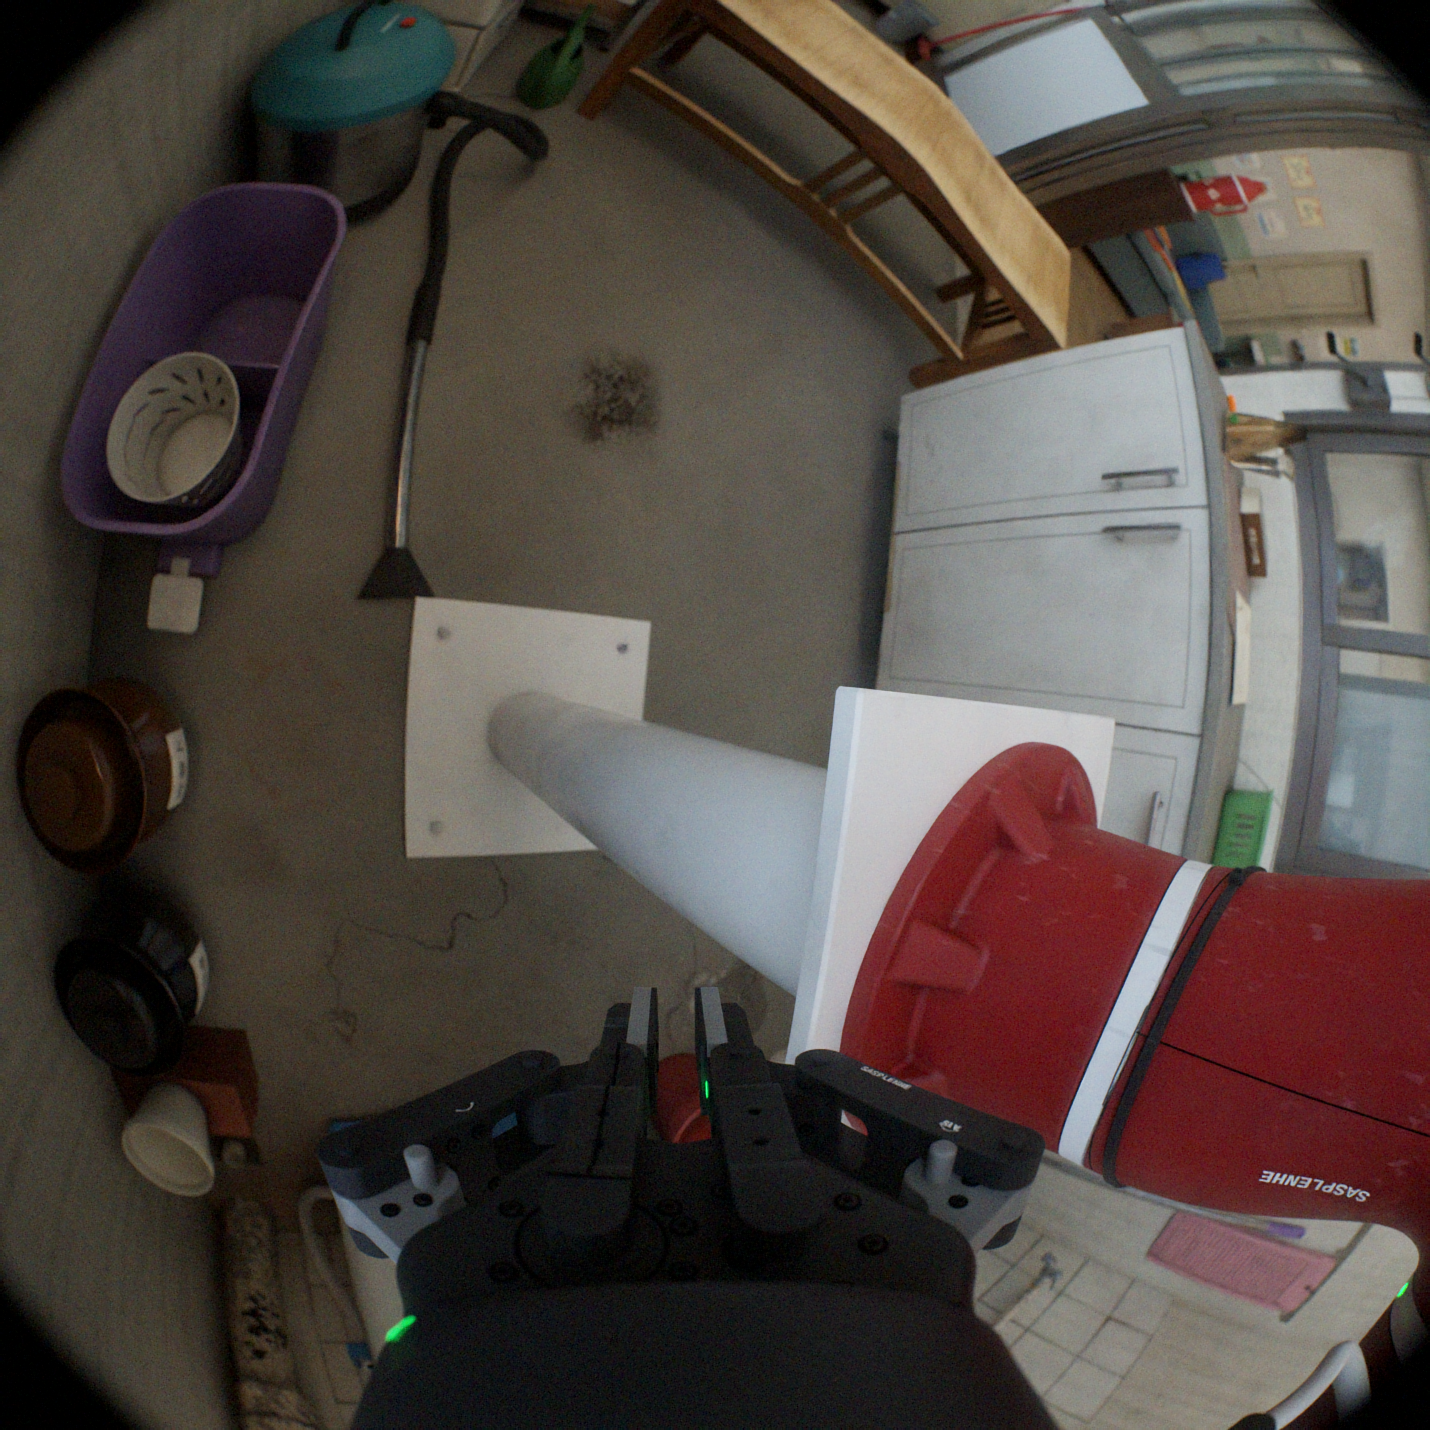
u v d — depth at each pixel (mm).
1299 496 719
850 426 1232
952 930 200
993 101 1089
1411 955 72
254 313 536
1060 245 1015
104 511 370
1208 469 630
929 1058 196
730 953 1205
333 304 613
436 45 303
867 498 1283
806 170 1072
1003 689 958
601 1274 52
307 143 340
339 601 719
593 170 794
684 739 466
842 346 1195
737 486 1082
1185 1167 108
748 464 1090
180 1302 224
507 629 863
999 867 207
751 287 1037
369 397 688
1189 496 671
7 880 250
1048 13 741
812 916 186
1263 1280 406
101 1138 284
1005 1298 748
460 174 659
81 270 172
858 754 176
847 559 1265
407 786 798
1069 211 1298
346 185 467
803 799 316
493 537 842
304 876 719
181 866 594
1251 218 1617
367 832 776
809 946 186
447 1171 74
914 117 678
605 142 788
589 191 802
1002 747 227
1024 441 922
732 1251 57
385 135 409
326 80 248
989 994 180
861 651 1319
